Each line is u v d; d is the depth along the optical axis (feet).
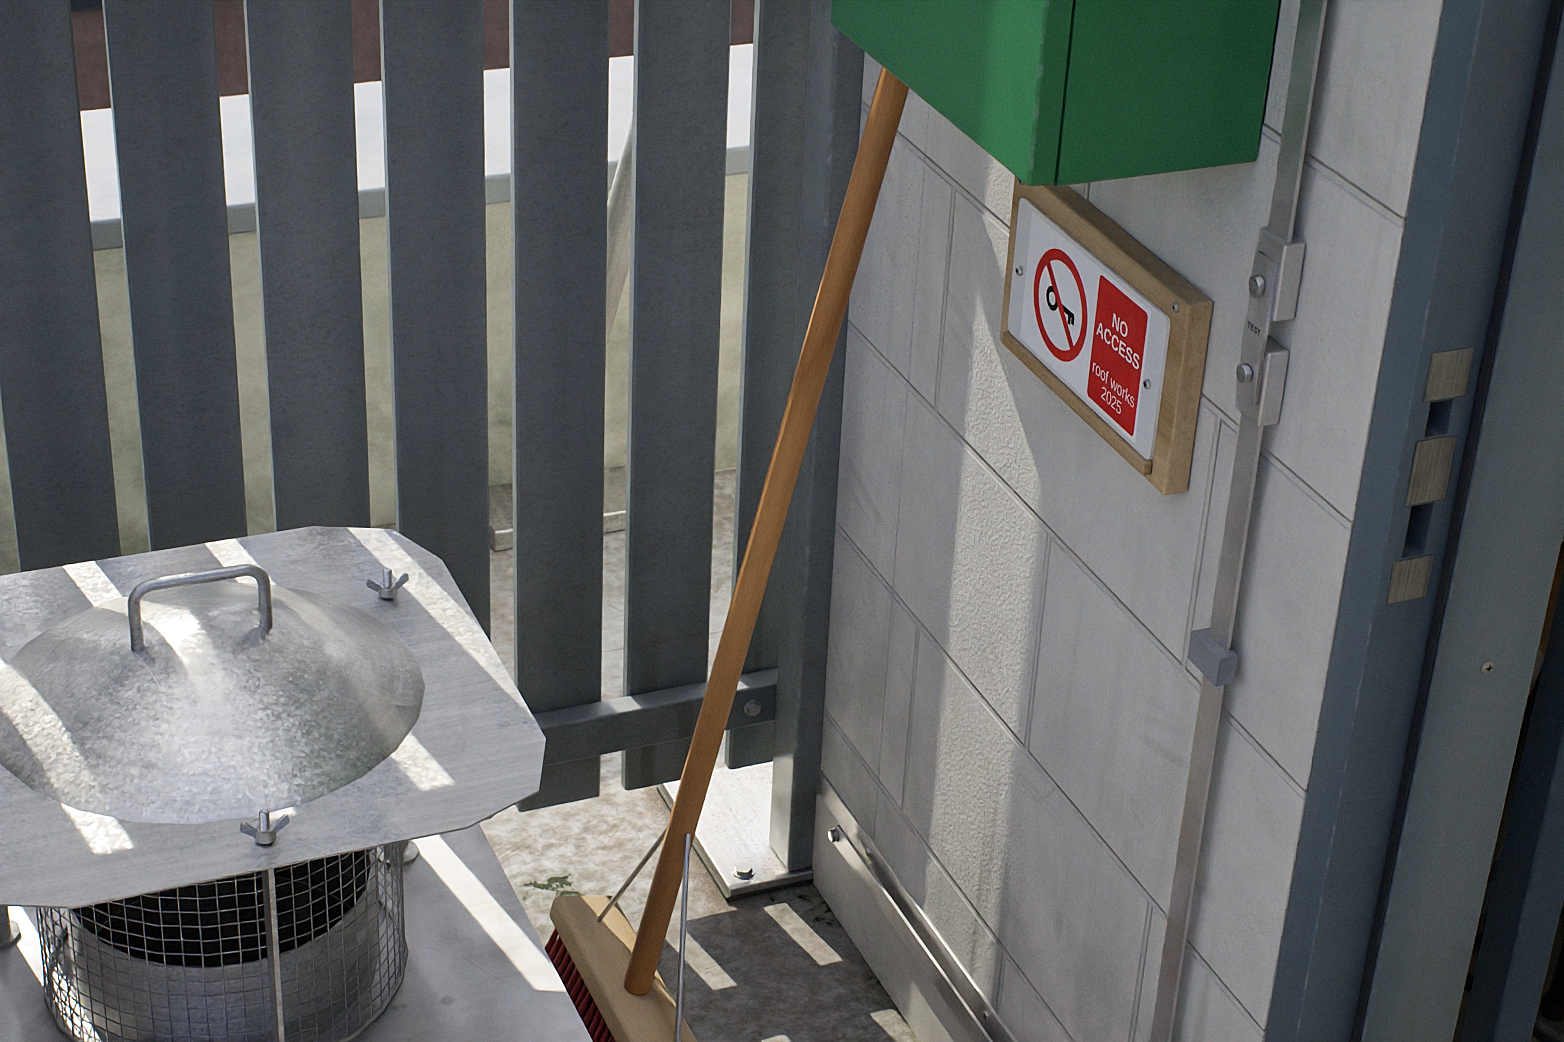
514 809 9.939
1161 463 6.637
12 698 6.807
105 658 6.794
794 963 9.239
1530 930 6.987
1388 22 5.596
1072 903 7.675
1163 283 6.498
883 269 8.212
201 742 6.577
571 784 9.394
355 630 7.105
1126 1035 7.485
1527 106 5.467
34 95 7.482
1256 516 6.400
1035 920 7.927
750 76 12.124
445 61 7.909
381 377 11.364
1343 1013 6.639
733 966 9.210
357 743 6.706
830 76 8.108
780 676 9.338
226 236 7.908
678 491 8.971
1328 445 6.060
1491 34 5.342
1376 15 5.632
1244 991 6.819
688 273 8.579
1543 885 6.919
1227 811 6.754
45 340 7.844
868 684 8.856
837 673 9.101
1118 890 7.390
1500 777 6.368
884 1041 8.909
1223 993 6.924
